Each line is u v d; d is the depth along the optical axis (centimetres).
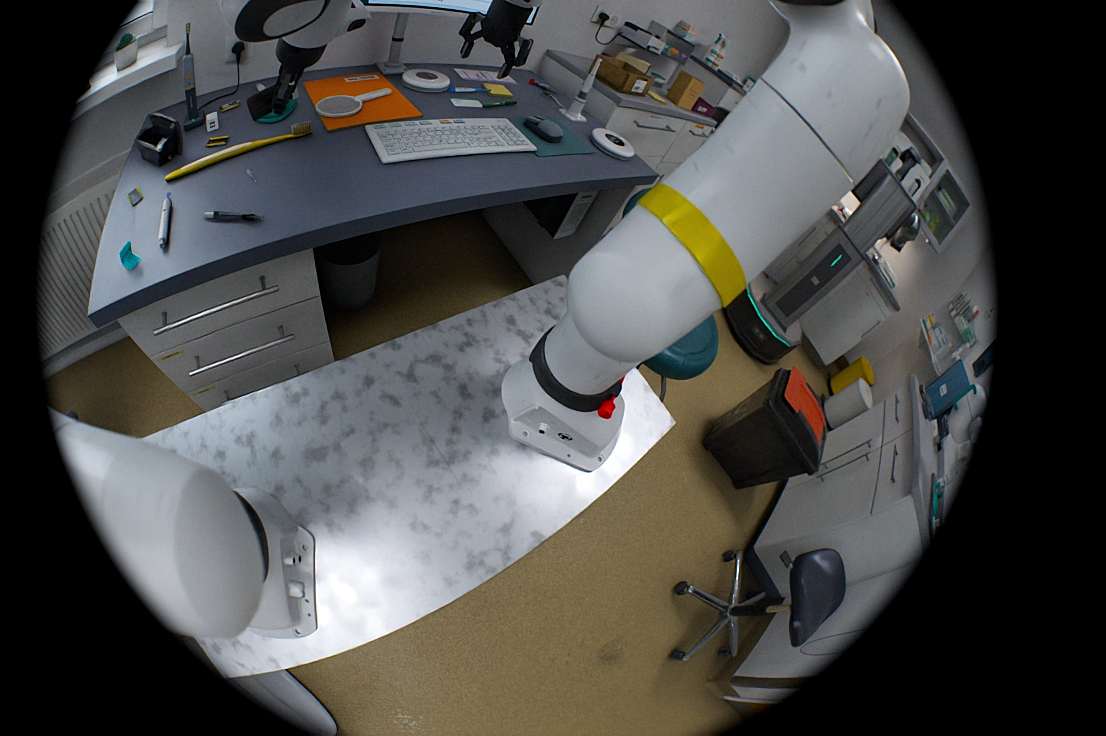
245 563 9.3
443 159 68.7
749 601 83.8
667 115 127.4
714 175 22.0
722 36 137.2
